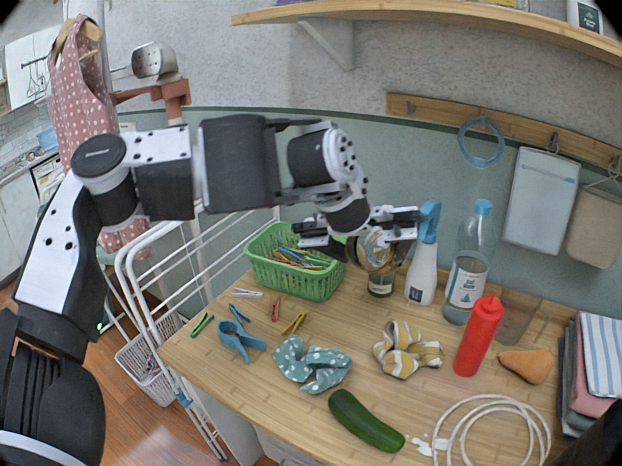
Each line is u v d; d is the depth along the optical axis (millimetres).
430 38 522
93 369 1531
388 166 720
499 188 597
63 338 184
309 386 543
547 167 474
